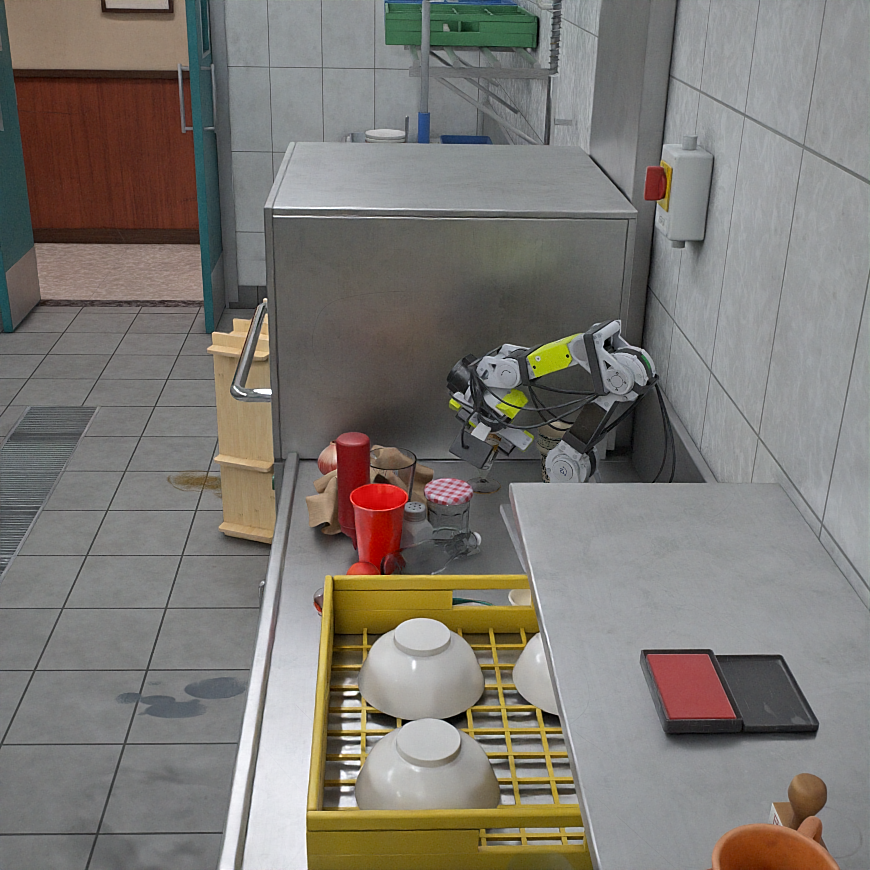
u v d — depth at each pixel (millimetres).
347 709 1525
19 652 3078
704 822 920
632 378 1779
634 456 2245
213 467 4138
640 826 914
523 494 1442
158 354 5187
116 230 6881
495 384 1908
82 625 3202
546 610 1200
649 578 1263
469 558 1916
